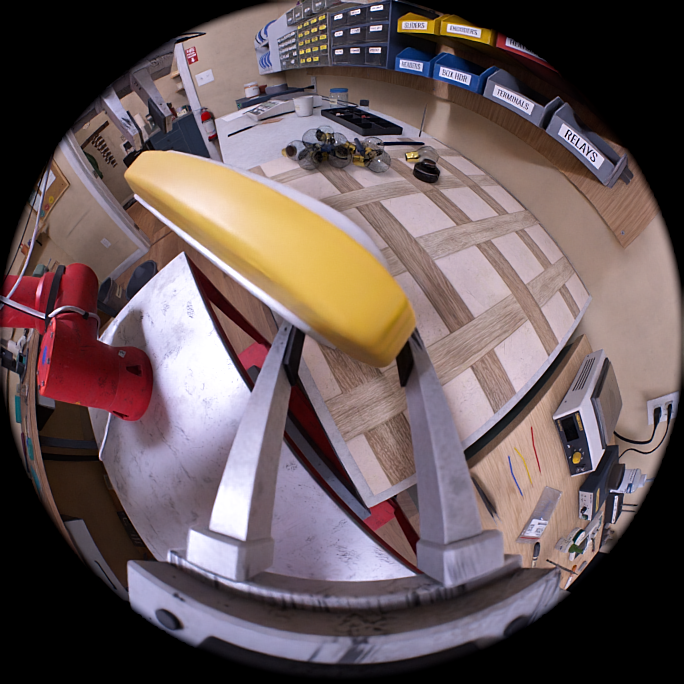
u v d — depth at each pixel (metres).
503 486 0.207
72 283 0.158
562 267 0.260
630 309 0.147
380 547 0.215
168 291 0.355
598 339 0.253
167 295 0.352
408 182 0.309
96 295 0.228
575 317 0.225
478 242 0.263
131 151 1.226
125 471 0.230
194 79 0.434
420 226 0.269
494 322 0.221
